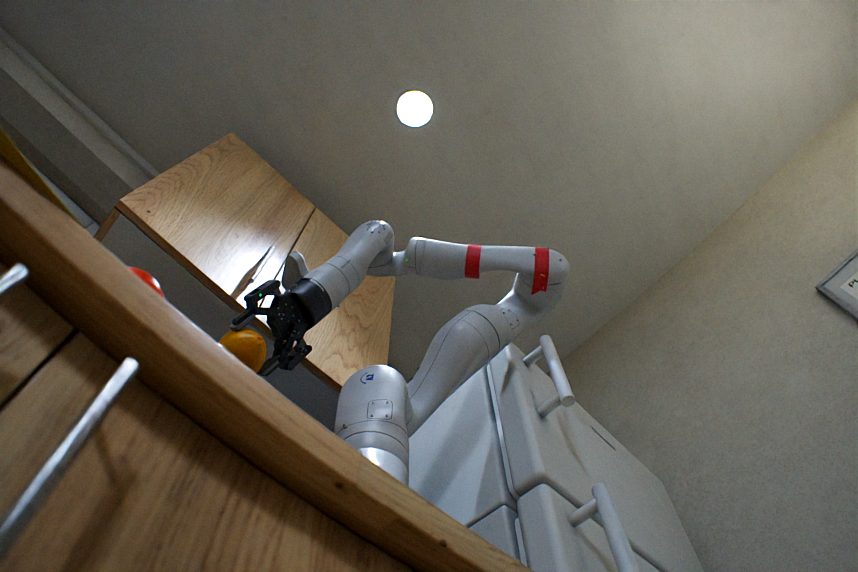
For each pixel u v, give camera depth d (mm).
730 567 1023
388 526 450
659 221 1838
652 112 1696
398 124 1724
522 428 799
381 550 462
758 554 995
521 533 665
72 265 359
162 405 391
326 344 1179
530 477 713
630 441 1511
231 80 1668
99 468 313
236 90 1680
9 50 1529
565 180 1788
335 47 1632
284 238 1378
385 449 648
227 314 1049
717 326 1542
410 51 1637
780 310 1384
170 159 1764
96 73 1648
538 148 1749
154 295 406
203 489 366
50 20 1574
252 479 408
